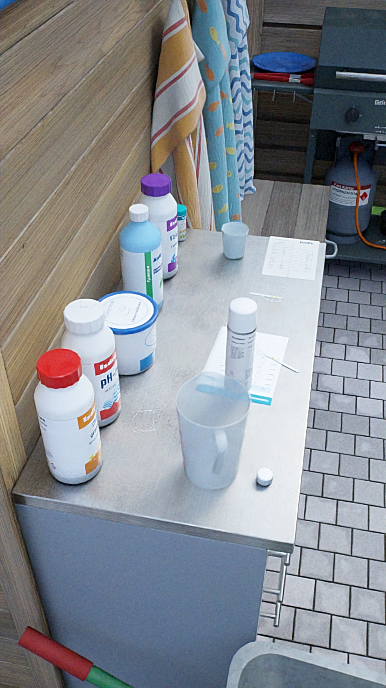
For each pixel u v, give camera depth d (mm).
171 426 1214
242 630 1236
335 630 1831
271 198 2551
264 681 1194
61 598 1304
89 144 1260
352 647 1795
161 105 1645
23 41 942
